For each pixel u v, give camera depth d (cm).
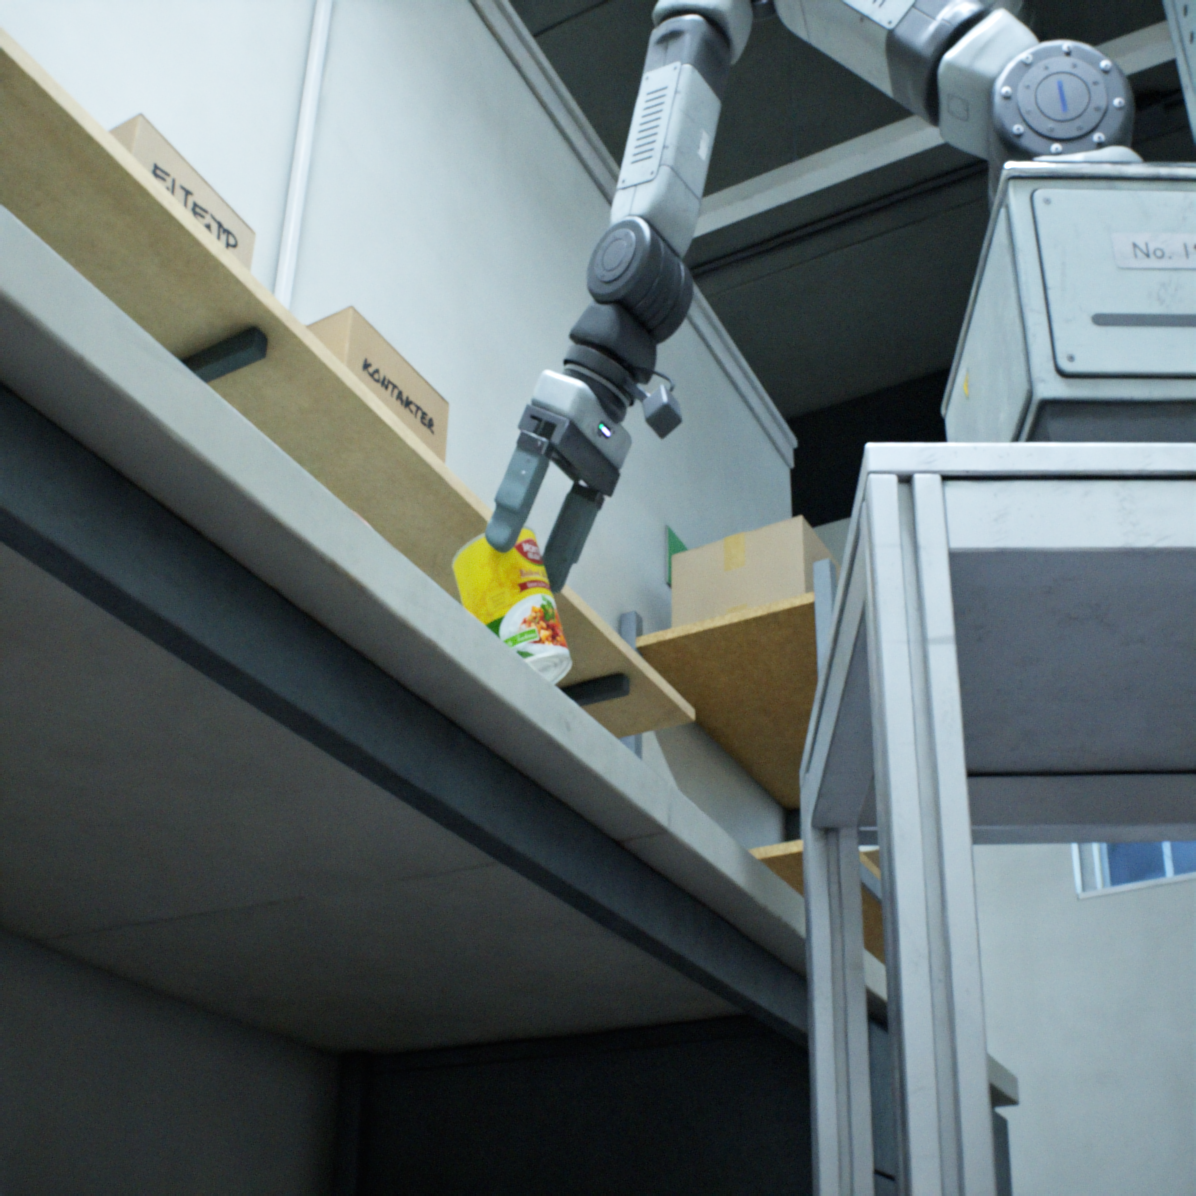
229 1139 162.5
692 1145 152.9
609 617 279.8
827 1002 100.9
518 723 92.4
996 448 74.5
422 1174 168.8
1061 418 85.2
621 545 290.8
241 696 77.2
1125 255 88.9
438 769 89.7
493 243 263.3
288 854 115.3
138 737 96.4
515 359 263.1
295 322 158.4
